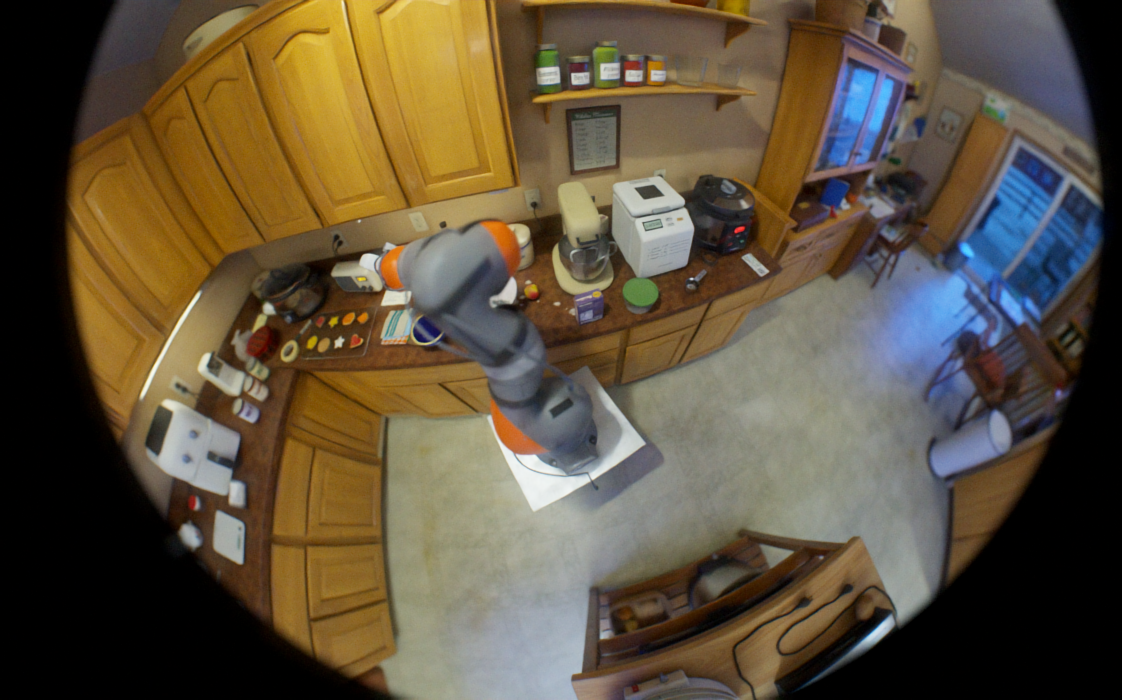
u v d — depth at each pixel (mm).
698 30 967
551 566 691
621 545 781
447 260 370
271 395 564
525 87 971
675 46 996
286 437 496
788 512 736
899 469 617
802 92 1082
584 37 906
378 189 730
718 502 898
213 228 522
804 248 1507
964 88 1234
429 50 554
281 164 554
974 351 662
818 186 1842
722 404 1369
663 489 1013
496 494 1004
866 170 1495
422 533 743
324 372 809
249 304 832
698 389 1477
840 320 1668
